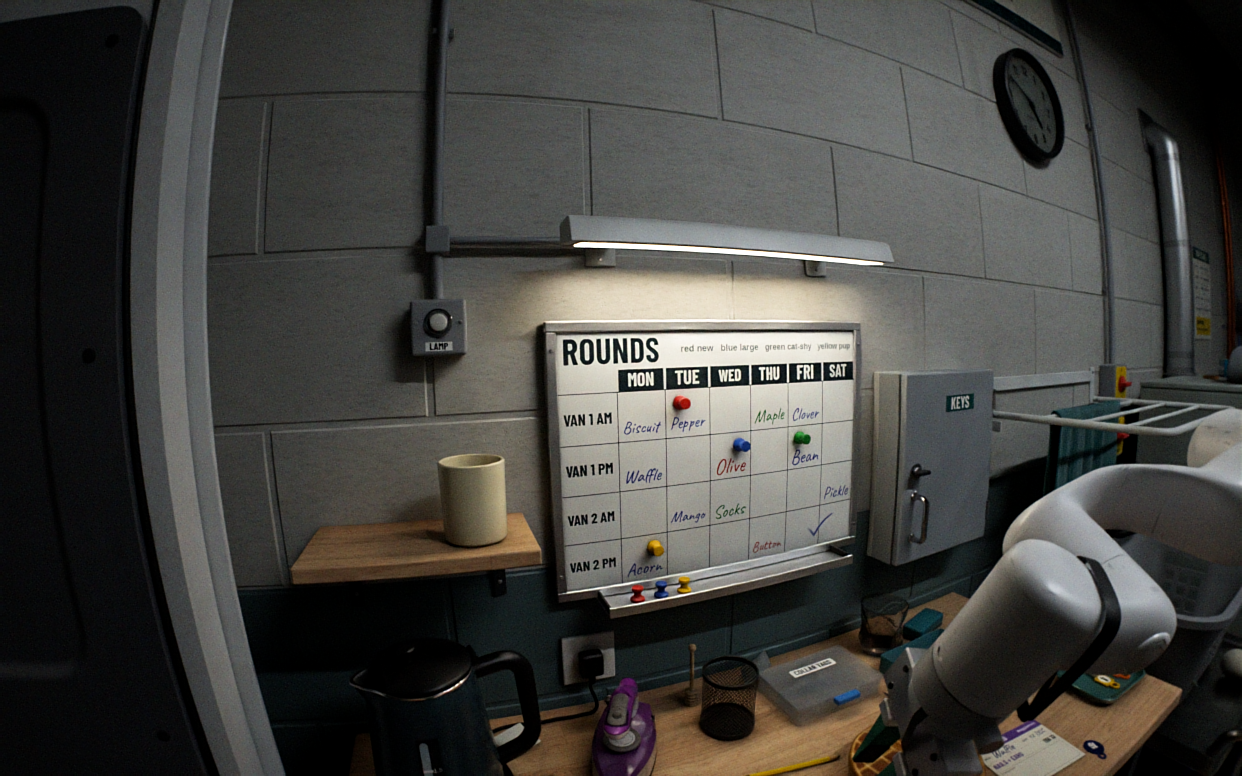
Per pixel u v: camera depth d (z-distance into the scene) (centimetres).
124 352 36.9
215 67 42.1
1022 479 108.0
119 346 36.1
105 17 32.3
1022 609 24.1
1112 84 123.1
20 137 31.4
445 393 68.5
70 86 32.0
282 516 62.6
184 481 41.7
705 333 77.5
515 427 71.4
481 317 69.3
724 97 78.3
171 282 40.3
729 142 78.9
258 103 58.2
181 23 35.9
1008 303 102.5
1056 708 57.7
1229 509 24.2
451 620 70.2
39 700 32.8
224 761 40.3
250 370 60.5
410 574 53.3
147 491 38.0
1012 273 102.8
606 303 74.3
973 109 97.5
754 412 80.7
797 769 57.6
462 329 65.2
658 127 75.2
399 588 67.6
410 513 67.8
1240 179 174.7
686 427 77.4
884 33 88.7
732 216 79.5
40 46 30.3
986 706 26.0
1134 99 129.2
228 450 60.0
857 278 87.7
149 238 37.0
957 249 96.1
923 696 29.8
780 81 81.4
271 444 62.0
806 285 84.4
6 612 32.6
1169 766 80.0
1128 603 22.6
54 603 34.5
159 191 37.0
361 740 64.2
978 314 98.9
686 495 78.0
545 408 72.6
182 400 42.5
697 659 82.3
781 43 81.2
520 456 71.9
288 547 62.9
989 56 99.8
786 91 81.8
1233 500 23.9
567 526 72.8
